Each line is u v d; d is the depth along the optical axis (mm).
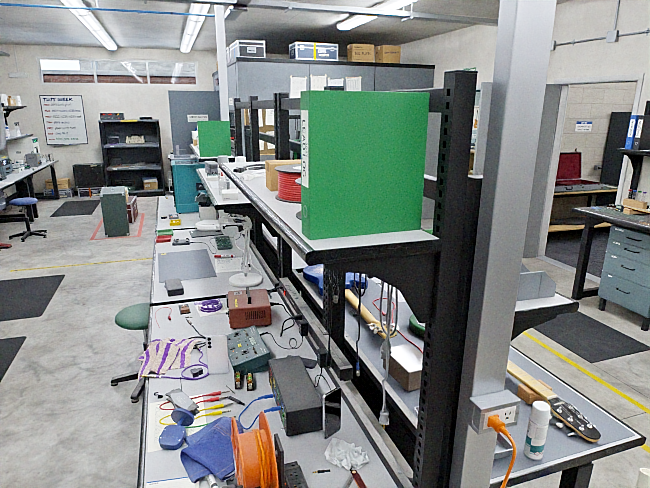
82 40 8008
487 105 4988
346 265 938
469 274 1023
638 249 3767
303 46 6739
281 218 1140
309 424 1428
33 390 2961
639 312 3806
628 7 4279
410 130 963
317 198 932
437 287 1008
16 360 3310
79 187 9212
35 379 3082
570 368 3262
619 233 3920
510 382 1721
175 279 2624
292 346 1979
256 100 2982
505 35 844
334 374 1715
